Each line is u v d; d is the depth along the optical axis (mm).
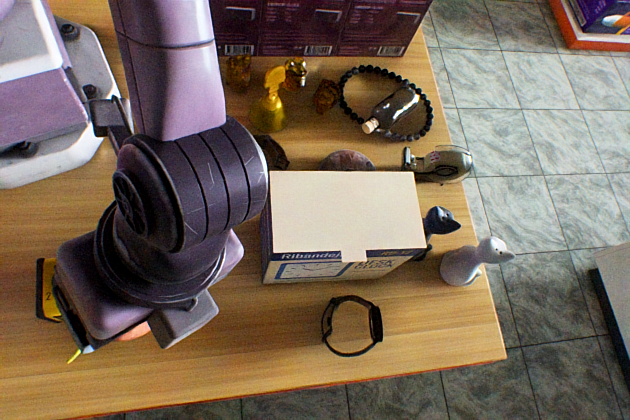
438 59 1953
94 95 511
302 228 400
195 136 164
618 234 1774
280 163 582
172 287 223
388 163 613
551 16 2218
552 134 1912
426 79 685
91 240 227
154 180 151
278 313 508
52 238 493
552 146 1886
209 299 254
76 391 442
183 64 146
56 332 459
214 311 252
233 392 468
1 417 422
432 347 526
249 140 174
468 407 1402
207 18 149
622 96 2092
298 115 616
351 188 425
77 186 521
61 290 249
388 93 660
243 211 177
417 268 561
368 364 505
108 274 212
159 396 454
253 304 507
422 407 1376
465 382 1430
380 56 682
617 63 2177
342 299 506
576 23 2080
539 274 1634
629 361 1515
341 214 412
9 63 373
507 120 1893
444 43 1999
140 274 208
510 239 1668
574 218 1762
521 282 1607
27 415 427
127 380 454
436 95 677
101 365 455
